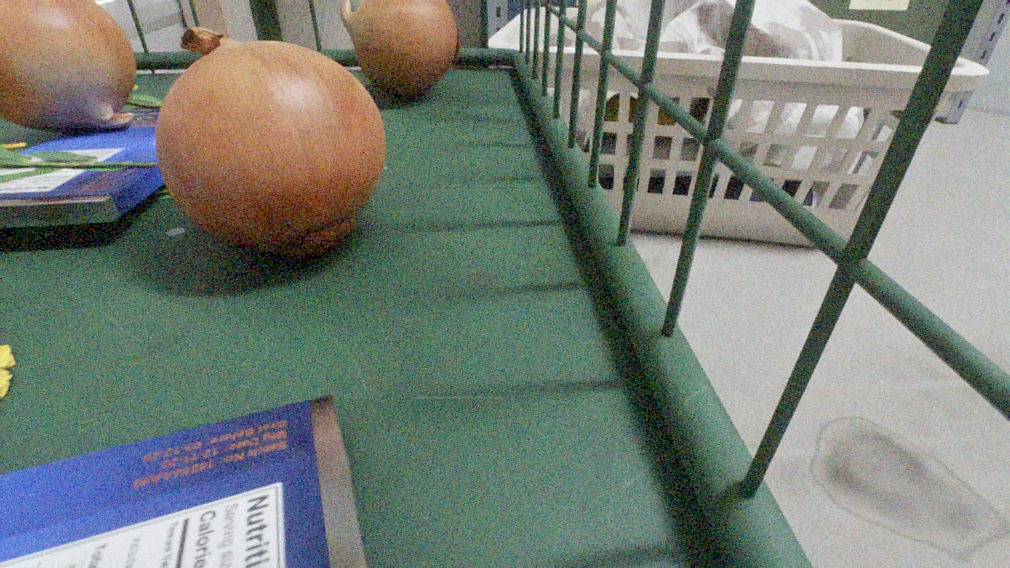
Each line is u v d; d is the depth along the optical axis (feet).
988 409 1.626
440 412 0.458
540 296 0.603
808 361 0.267
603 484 0.400
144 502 0.328
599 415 0.457
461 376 0.495
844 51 2.867
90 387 0.476
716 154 0.350
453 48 1.222
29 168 0.760
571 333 0.549
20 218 0.649
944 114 4.364
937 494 1.375
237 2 3.859
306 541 0.298
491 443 0.431
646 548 0.358
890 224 2.669
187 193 0.541
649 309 0.493
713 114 0.354
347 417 0.452
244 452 0.370
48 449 0.418
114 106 0.934
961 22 0.176
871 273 0.223
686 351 0.445
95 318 0.560
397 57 1.143
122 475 0.351
